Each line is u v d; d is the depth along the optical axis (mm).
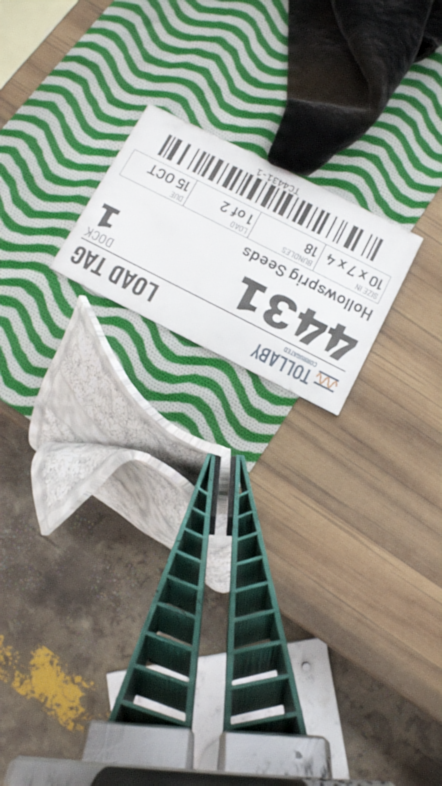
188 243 408
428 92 436
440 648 373
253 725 142
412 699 368
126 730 137
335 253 411
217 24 438
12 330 395
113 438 310
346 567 379
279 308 403
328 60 421
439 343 406
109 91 426
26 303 398
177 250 407
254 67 433
